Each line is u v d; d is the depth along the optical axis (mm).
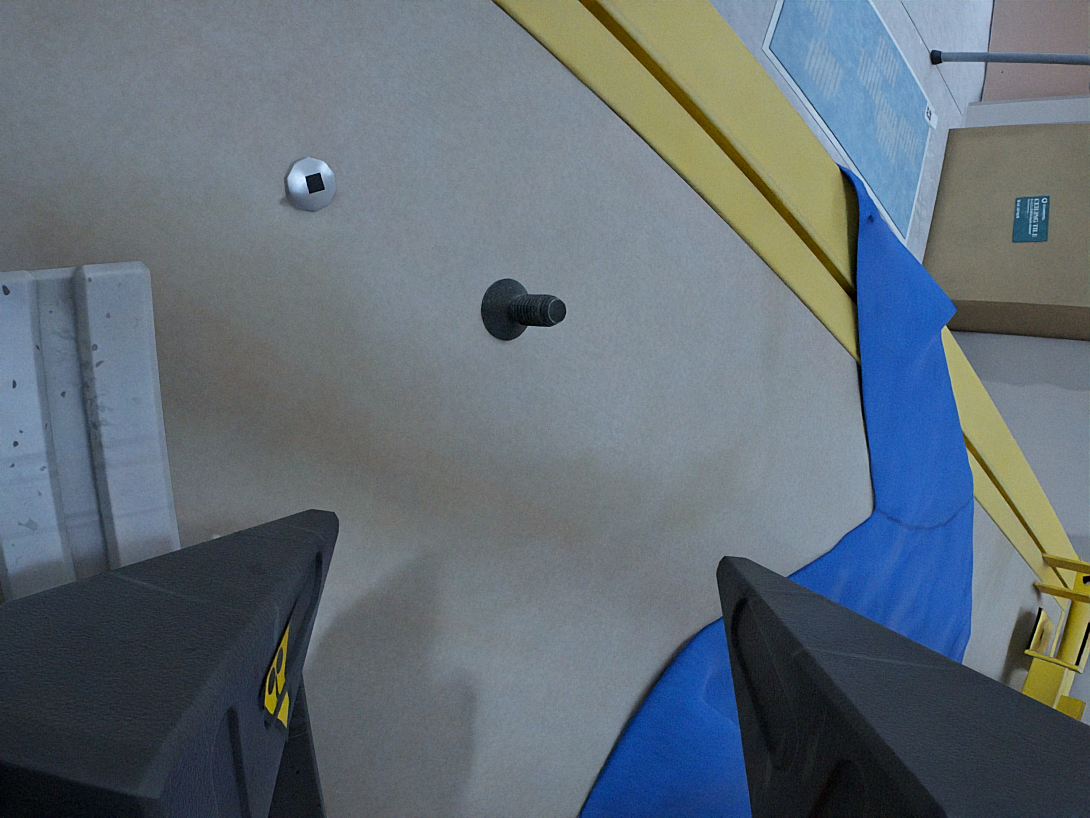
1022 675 633
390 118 169
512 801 219
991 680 70
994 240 1962
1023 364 1982
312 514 98
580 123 206
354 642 179
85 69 125
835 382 311
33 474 103
